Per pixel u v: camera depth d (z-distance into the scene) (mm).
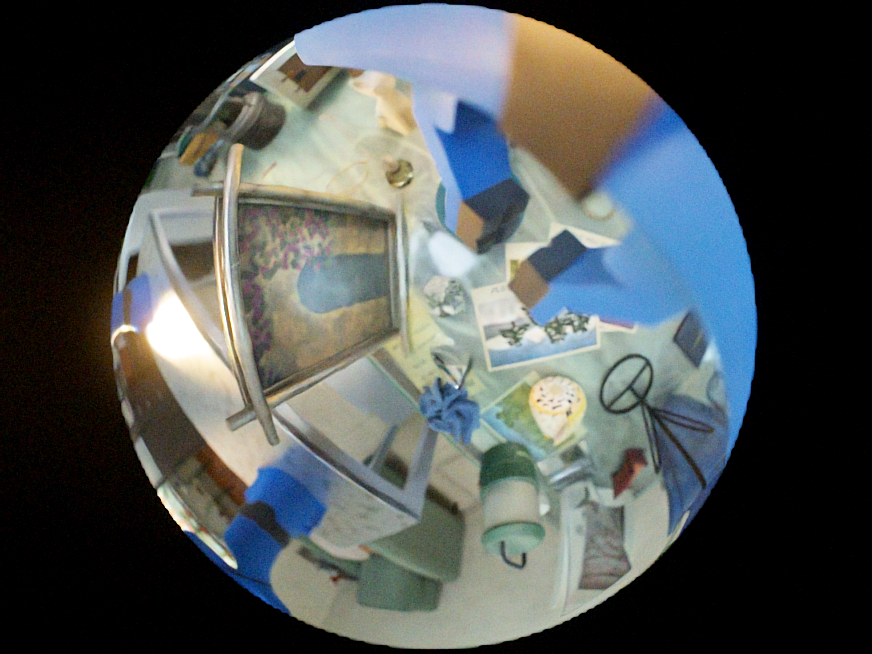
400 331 286
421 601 721
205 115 108
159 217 370
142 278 332
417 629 580
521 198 57
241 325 111
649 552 340
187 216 510
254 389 120
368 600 765
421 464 501
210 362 351
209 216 618
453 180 52
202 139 820
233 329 110
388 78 142
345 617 766
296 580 995
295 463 378
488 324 285
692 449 196
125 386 646
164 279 332
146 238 325
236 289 106
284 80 147
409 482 457
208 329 363
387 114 198
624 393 274
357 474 384
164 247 348
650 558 287
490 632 409
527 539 188
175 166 1070
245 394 127
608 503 301
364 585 885
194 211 530
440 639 435
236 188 92
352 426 1366
